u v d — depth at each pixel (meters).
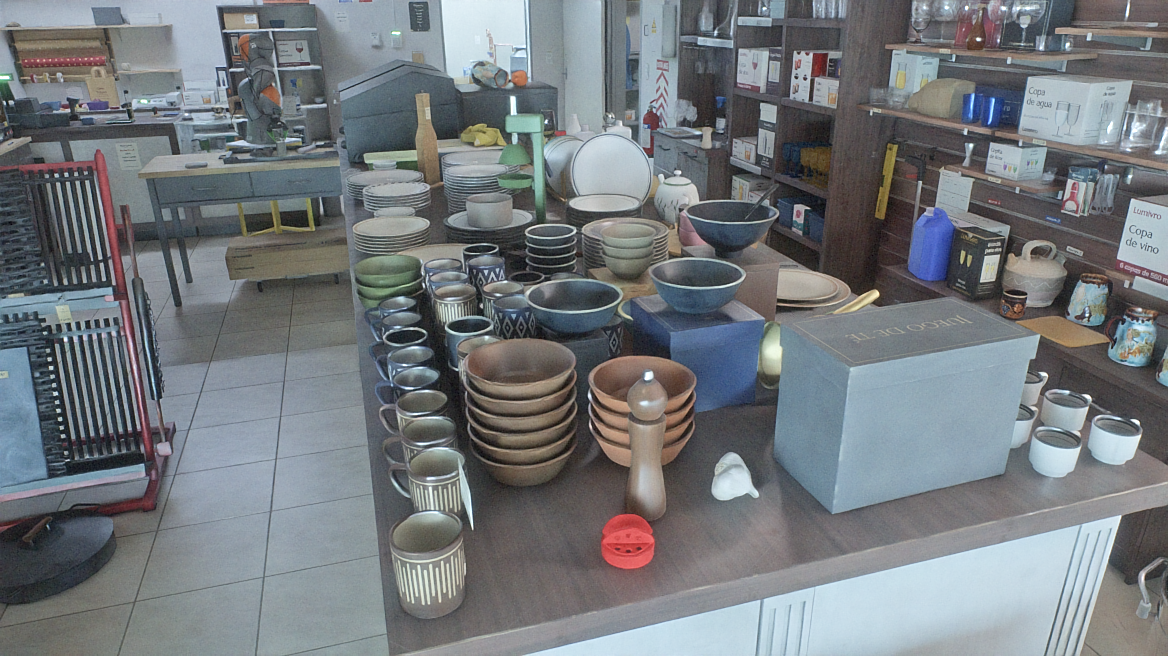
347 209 2.680
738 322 1.293
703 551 1.002
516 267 2.041
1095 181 2.939
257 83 5.232
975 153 3.562
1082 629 1.291
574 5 8.506
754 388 1.358
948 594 1.161
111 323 4.934
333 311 5.076
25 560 2.663
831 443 1.048
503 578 0.960
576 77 8.773
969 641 1.218
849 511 1.076
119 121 6.383
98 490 3.236
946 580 1.148
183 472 3.352
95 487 3.258
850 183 4.107
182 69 8.011
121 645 2.452
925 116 3.507
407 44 8.531
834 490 1.056
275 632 2.493
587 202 2.315
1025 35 3.081
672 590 0.937
